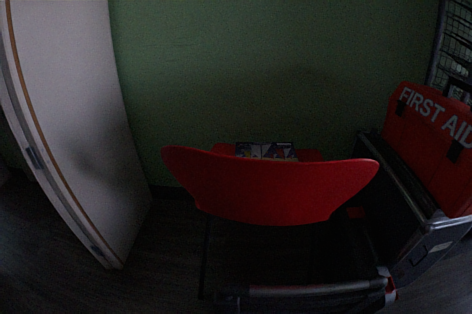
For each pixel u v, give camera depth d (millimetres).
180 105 823
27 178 1207
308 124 837
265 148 676
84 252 783
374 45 624
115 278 704
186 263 809
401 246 465
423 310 511
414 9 507
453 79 380
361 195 757
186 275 760
